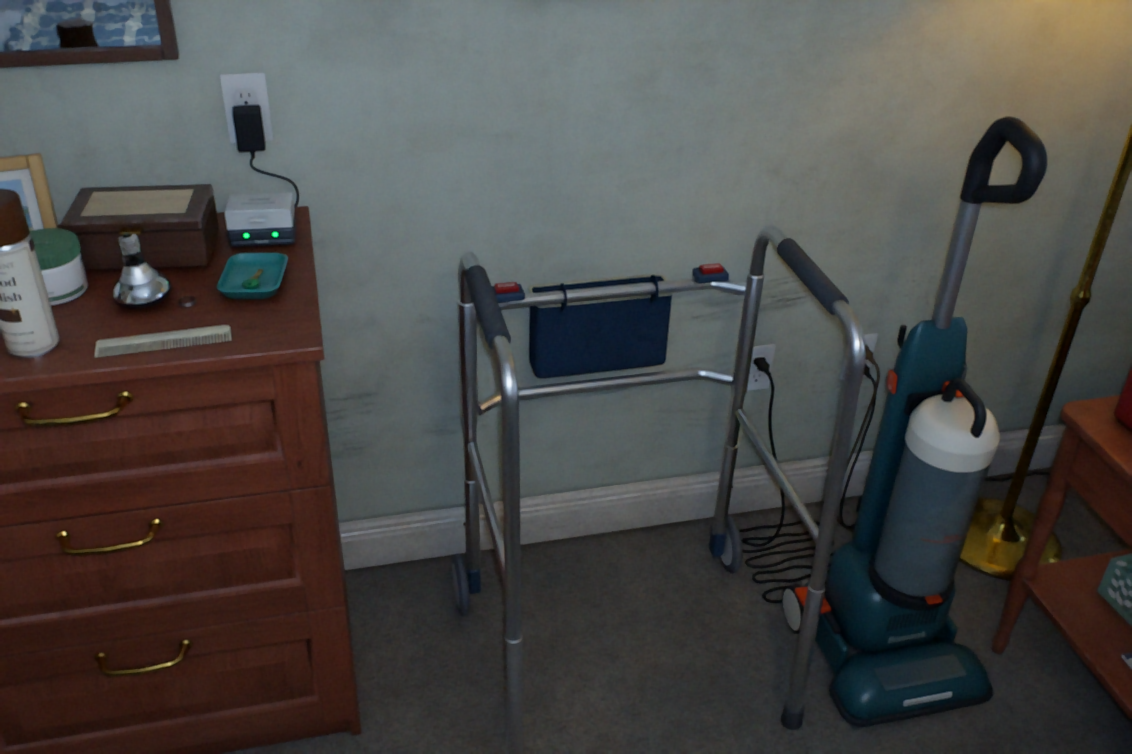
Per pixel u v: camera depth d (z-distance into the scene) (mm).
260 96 1721
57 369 1394
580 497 2363
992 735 2001
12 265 1341
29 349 1406
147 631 1676
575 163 1926
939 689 1999
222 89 1701
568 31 1790
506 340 1516
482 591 2269
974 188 1664
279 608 1715
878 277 2236
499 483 2296
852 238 2165
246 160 1778
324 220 1870
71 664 1675
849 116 2008
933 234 2209
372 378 2073
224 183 1791
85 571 1584
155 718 1793
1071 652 2177
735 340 2237
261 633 1736
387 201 1879
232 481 1558
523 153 1891
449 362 2096
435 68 1770
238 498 1577
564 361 2013
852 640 2057
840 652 2048
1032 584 2029
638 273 2088
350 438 2138
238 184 1798
